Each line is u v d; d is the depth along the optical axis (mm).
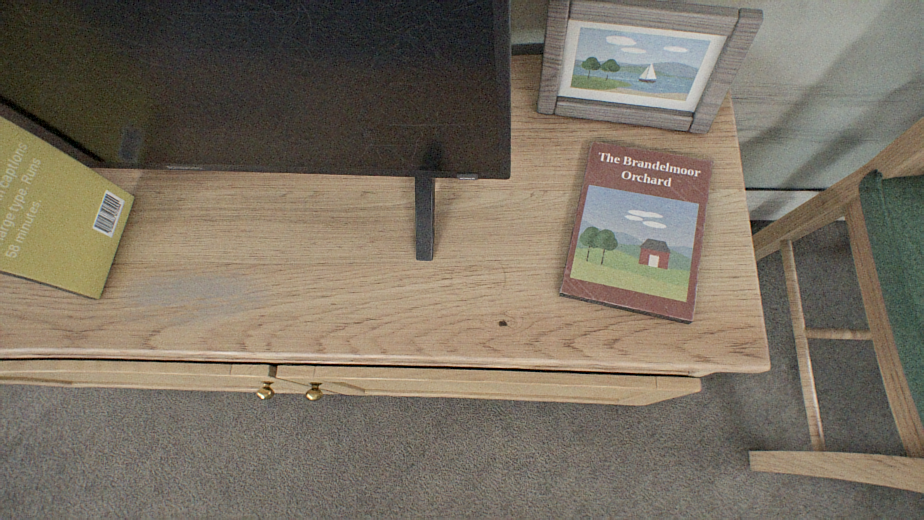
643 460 1030
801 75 731
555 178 620
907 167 655
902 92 766
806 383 854
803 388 857
